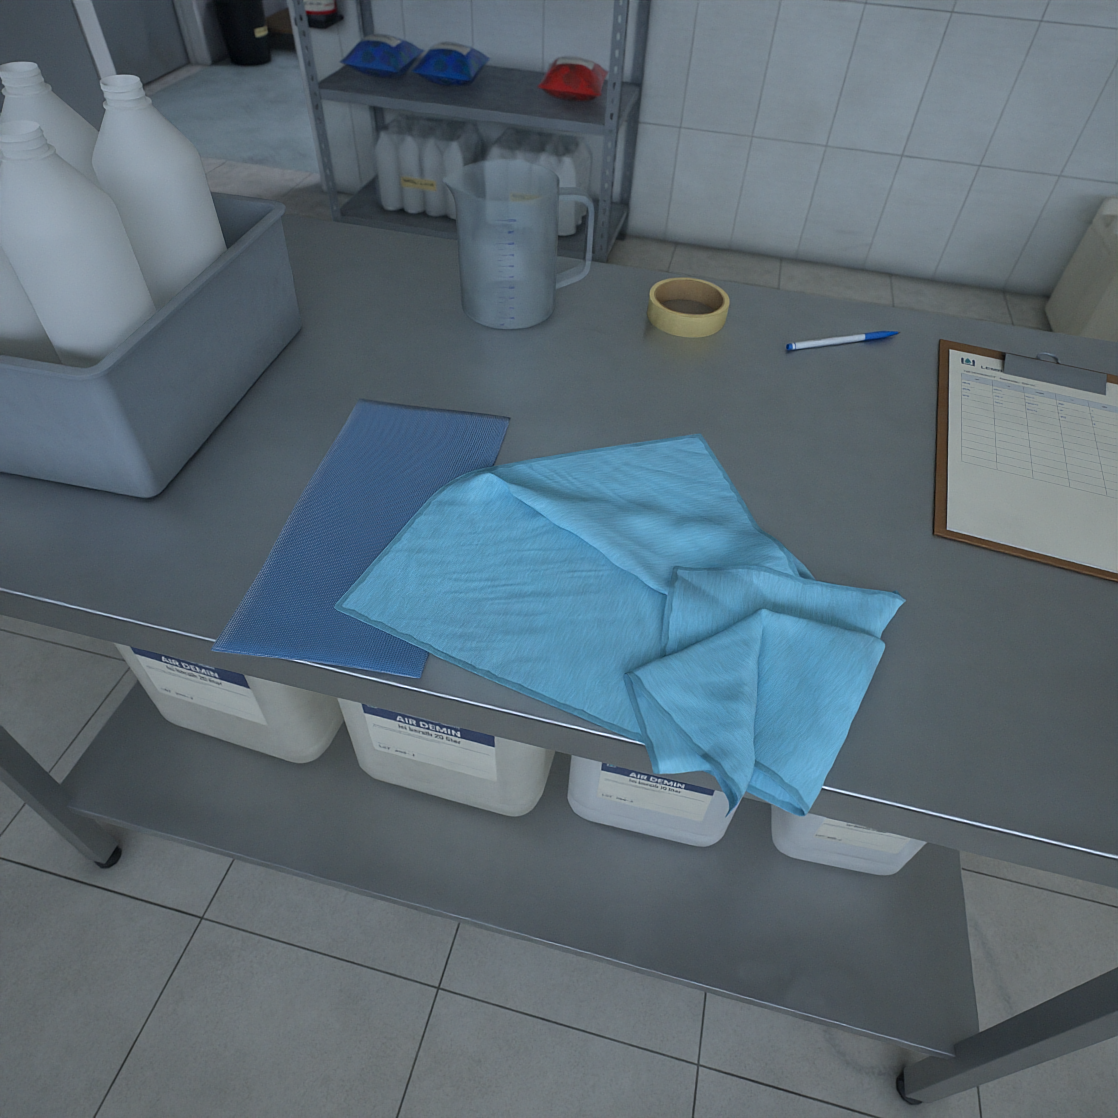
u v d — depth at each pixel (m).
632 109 2.618
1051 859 0.472
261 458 0.669
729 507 0.647
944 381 0.789
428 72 2.358
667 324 0.832
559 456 0.685
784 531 0.633
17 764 1.013
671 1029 1.129
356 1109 1.049
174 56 4.056
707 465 0.684
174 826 1.106
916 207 2.627
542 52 2.567
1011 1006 1.167
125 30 3.716
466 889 1.062
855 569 0.606
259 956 1.174
